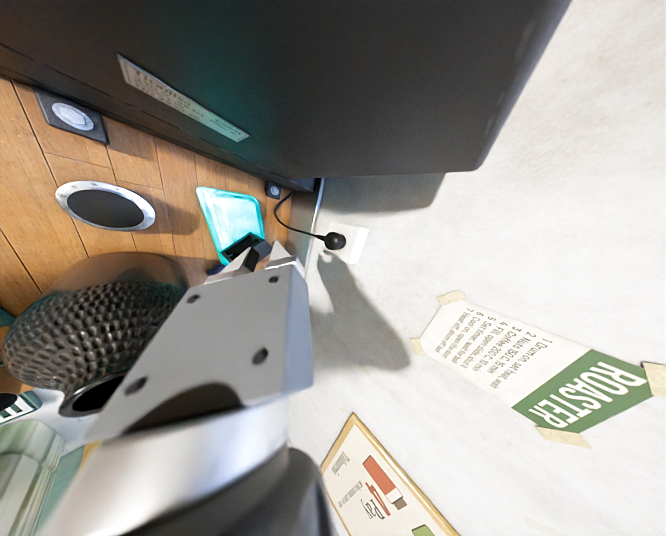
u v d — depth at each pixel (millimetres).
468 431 215
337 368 392
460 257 195
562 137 135
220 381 54
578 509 158
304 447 595
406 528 302
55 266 189
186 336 71
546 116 139
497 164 163
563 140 135
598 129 124
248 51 61
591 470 149
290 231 429
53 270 189
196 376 57
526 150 149
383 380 301
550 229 146
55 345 110
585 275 137
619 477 140
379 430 325
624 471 137
